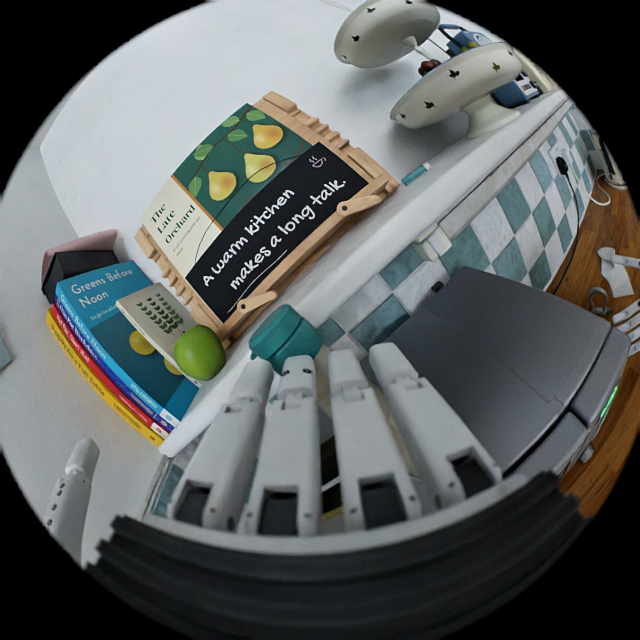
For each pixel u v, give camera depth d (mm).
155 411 215
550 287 371
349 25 85
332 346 404
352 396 75
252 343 113
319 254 301
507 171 164
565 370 109
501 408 149
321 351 123
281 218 256
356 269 167
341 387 84
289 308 117
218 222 266
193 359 212
